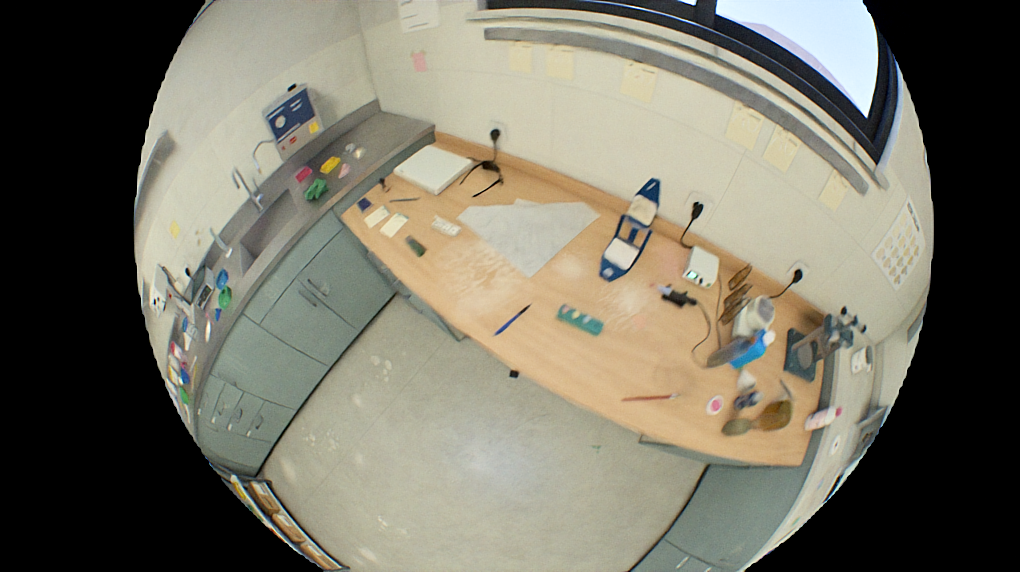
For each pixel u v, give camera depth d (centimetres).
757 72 34.1
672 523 52.5
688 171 67.1
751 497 26.4
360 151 102.6
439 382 121.8
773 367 48.7
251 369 53.0
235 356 44.3
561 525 64.5
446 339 139.3
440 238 85.3
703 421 44.2
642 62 53.6
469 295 72.2
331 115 111.9
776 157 44.6
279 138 72.8
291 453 60.8
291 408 76.9
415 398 113.7
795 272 54.9
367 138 116.9
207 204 48.7
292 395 78.9
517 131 95.9
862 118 17.5
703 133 56.7
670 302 68.9
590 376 57.1
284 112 69.3
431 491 75.6
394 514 57.8
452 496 75.4
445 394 117.5
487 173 107.1
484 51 76.8
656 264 78.1
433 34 80.3
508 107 90.0
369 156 104.1
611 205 91.6
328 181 94.0
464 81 91.5
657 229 85.8
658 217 83.1
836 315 45.2
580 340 63.6
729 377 51.0
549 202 95.8
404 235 86.1
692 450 51.7
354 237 106.2
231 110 47.3
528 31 62.5
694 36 43.0
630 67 56.5
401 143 109.0
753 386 44.7
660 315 66.9
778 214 52.9
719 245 74.7
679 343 60.7
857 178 24.4
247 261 70.4
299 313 83.9
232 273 57.2
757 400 36.5
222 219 61.6
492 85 86.3
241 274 57.9
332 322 105.5
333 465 69.5
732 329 60.8
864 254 28.8
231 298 49.1
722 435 39.7
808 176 39.5
